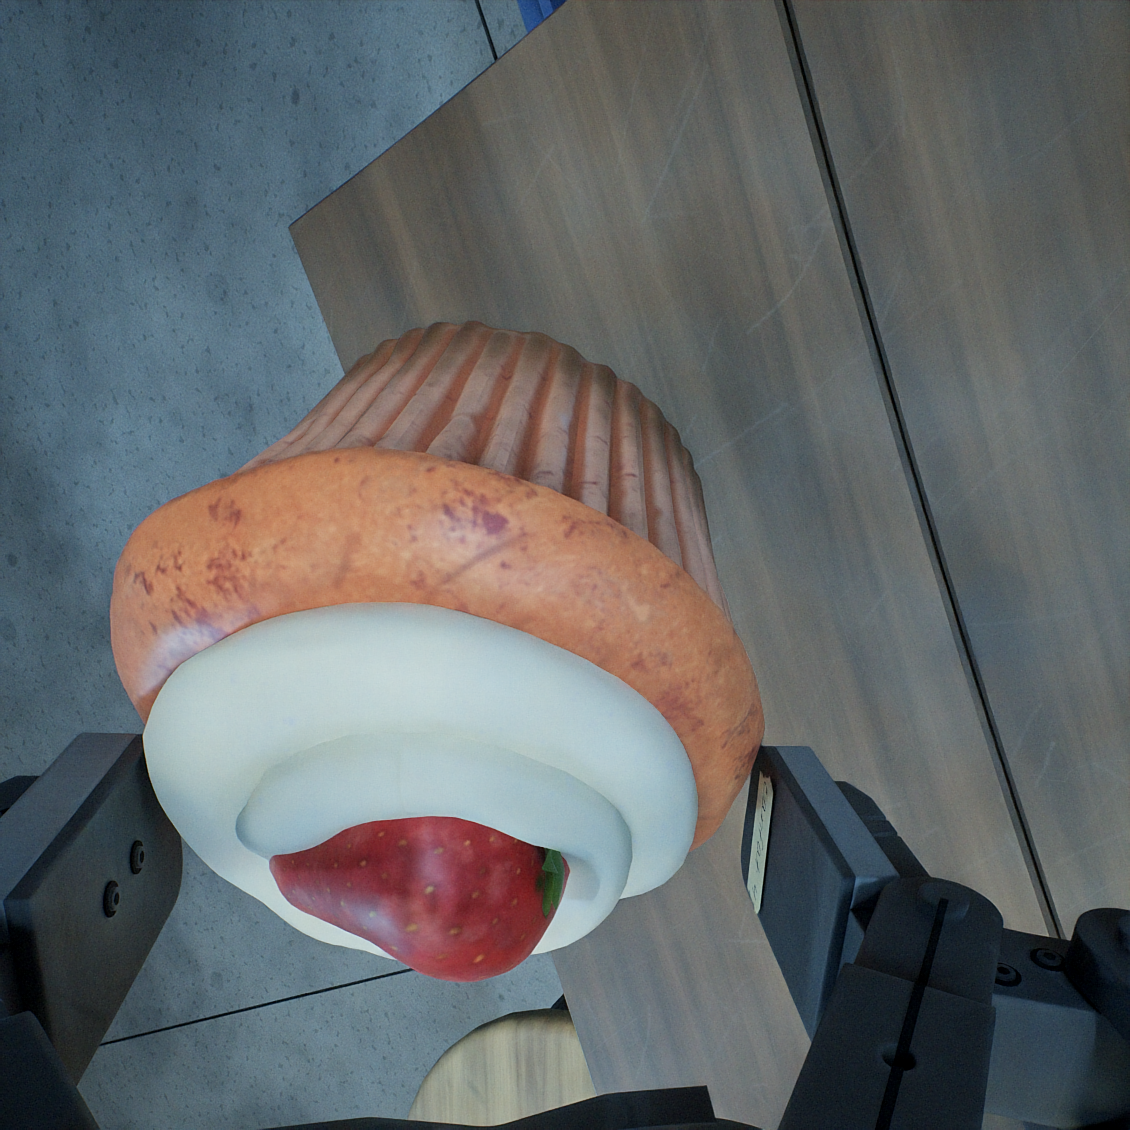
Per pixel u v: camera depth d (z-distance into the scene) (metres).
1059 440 0.236
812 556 0.267
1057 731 0.248
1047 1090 0.099
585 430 0.119
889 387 0.254
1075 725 0.246
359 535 0.097
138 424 1.807
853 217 0.247
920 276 0.243
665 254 0.270
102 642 1.964
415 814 0.098
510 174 0.285
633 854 0.122
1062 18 0.223
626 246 0.274
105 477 1.868
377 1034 1.854
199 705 0.099
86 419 1.857
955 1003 0.076
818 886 0.111
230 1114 2.071
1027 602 0.245
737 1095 0.311
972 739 0.257
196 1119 2.119
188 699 0.100
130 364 1.784
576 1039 0.678
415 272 0.305
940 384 0.245
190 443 1.765
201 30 1.579
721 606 0.121
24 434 1.931
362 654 0.095
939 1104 0.066
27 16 1.714
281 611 0.101
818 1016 0.111
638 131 0.267
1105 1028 0.095
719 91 0.256
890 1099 0.066
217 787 0.106
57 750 2.083
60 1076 0.061
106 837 0.102
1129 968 0.093
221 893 1.965
